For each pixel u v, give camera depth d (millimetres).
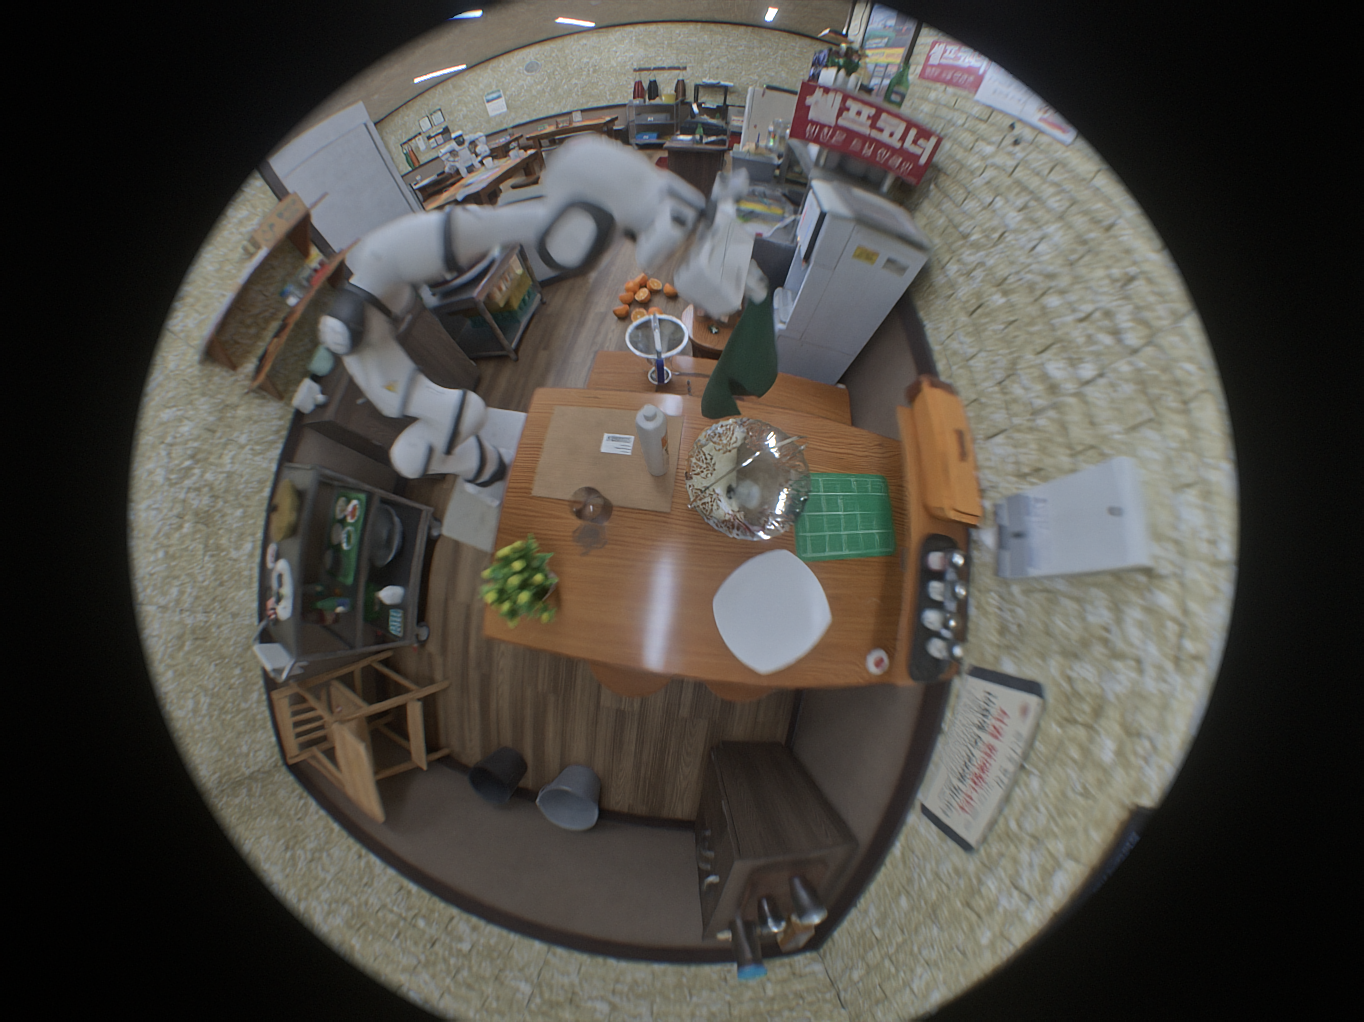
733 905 435
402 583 1160
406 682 1070
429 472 555
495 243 289
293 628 459
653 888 663
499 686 1278
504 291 1248
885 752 610
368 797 457
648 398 770
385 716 1113
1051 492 249
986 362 447
